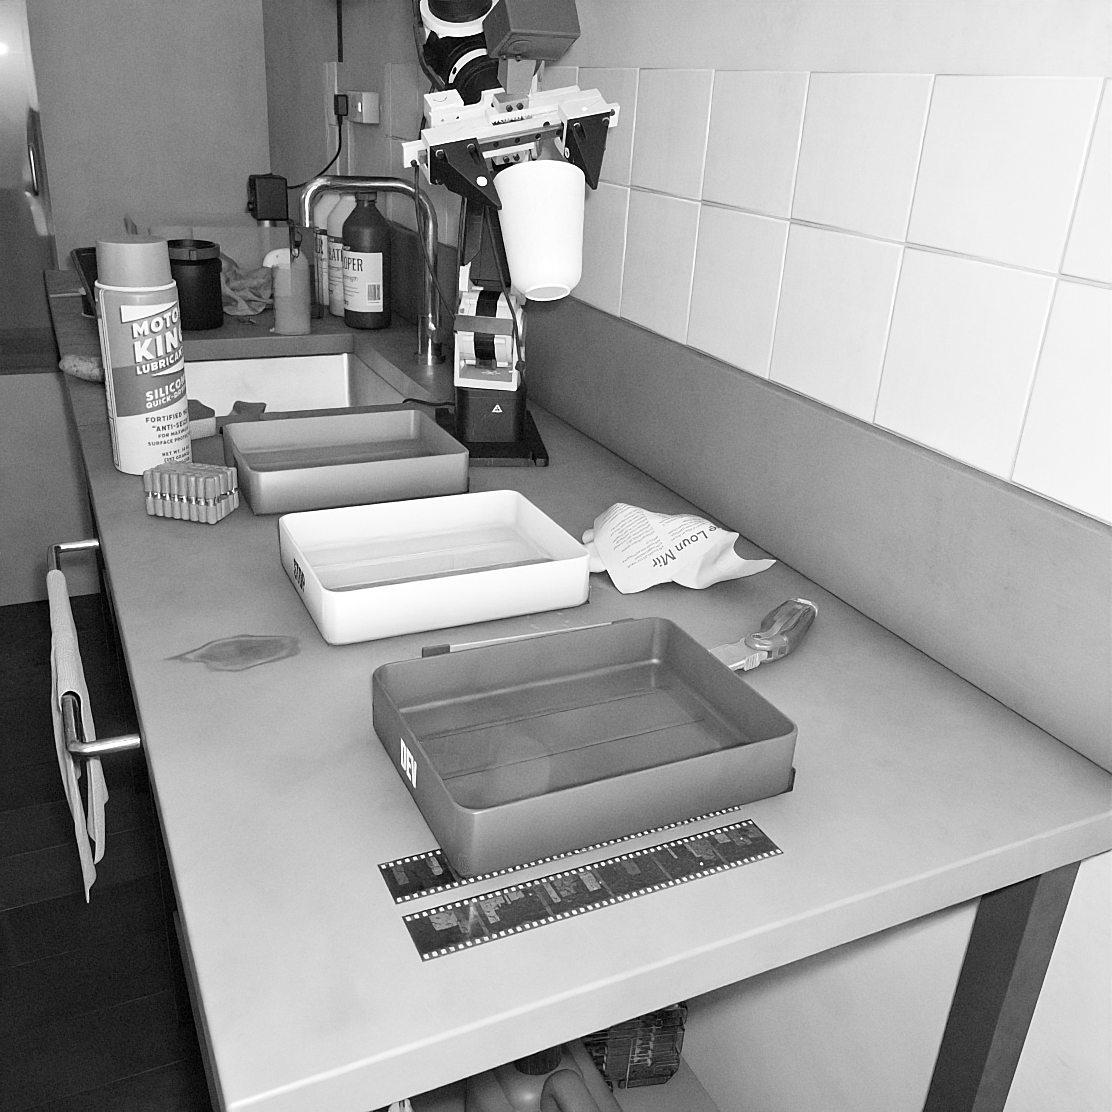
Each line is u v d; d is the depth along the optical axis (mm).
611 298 1315
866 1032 1050
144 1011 1611
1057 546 750
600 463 1291
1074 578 741
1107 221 702
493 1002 524
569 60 1346
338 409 1439
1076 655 747
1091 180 709
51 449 2679
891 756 742
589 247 1349
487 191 893
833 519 964
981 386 814
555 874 611
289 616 884
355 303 1882
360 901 583
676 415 1182
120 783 2117
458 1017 514
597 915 583
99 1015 1599
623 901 594
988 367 805
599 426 1351
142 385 1127
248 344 1799
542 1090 996
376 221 1840
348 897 585
